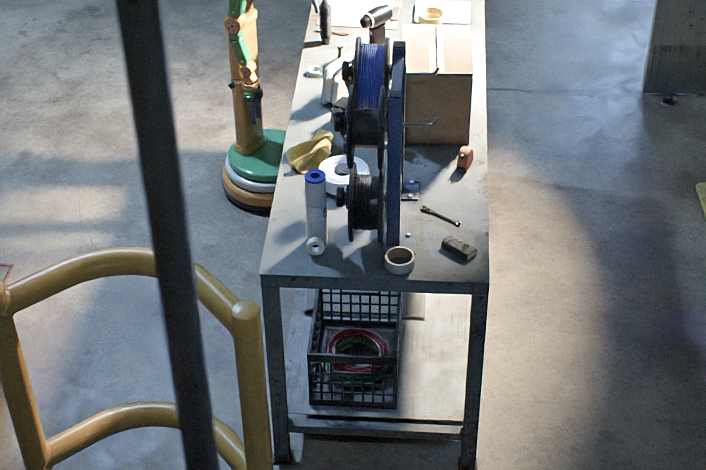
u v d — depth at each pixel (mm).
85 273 3461
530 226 5220
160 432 4354
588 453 4263
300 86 4486
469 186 4016
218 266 5040
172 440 4325
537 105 5926
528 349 4655
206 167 5565
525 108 5908
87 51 6348
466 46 4150
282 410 4075
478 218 3887
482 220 3879
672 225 5216
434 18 4751
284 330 4747
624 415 4396
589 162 5567
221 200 5377
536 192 5401
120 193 5422
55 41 6428
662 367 4576
